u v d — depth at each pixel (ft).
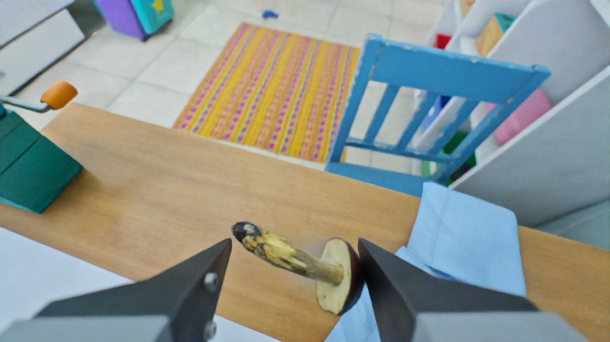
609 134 1.469
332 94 4.215
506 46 2.184
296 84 4.252
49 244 0.759
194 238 0.812
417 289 0.253
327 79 4.403
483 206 0.931
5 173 0.675
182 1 5.228
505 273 0.808
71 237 0.775
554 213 2.207
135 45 4.352
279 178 0.960
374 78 1.468
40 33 3.588
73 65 3.950
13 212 0.796
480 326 0.202
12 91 3.563
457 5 3.588
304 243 0.840
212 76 4.140
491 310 0.226
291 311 0.733
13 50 3.351
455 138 3.057
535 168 1.832
